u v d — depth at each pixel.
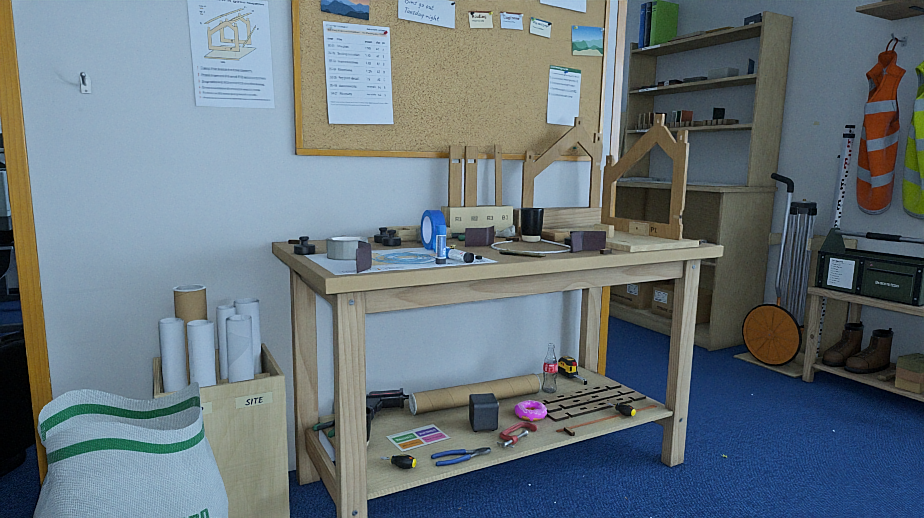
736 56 3.416
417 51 1.863
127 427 1.082
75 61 1.446
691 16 3.675
